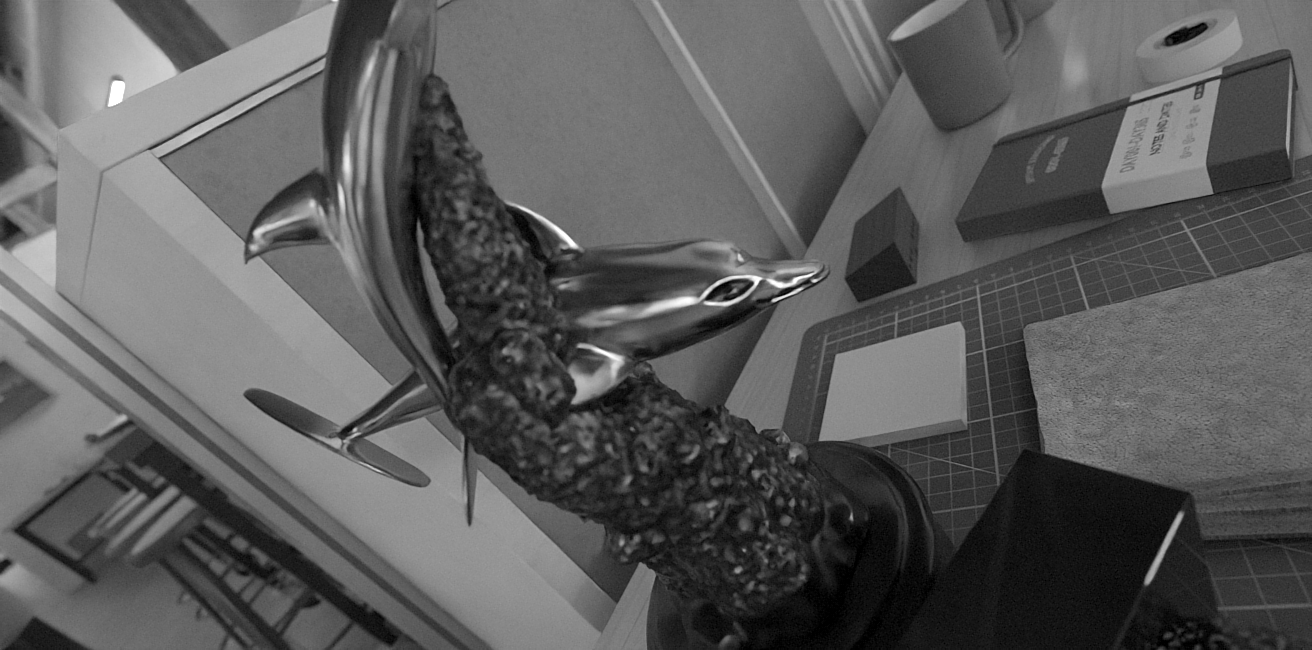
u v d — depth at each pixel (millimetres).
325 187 165
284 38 346
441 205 168
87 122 282
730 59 689
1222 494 210
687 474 185
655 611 267
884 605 202
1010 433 288
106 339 521
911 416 322
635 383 198
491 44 449
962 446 298
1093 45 538
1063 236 374
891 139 646
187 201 303
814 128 793
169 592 4184
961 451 296
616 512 184
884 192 562
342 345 340
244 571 3353
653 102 559
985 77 537
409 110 163
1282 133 302
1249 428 219
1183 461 224
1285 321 241
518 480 181
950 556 226
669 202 552
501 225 174
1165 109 374
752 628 214
